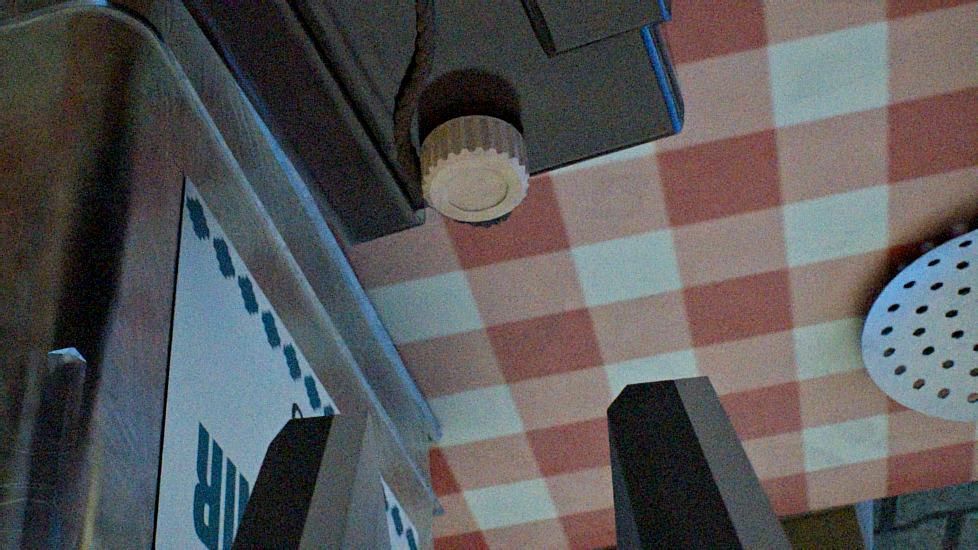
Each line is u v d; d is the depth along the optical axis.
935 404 0.480
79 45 0.283
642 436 0.108
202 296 0.292
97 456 0.230
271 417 0.318
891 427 0.510
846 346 0.467
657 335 0.455
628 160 0.389
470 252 0.415
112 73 0.281
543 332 0.449
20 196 0.258
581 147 0.265
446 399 0.475
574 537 0.558
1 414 0.227
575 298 0.436
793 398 0.490
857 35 0.358
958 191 0.409
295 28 0.235
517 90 0.253
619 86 0.254
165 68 0.301
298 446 0.114
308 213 0.390
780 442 0.512
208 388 0.284
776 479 0.533
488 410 0.482
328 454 0.112
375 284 0.424
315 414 0.352
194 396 0.276
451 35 0.242
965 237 0.418
